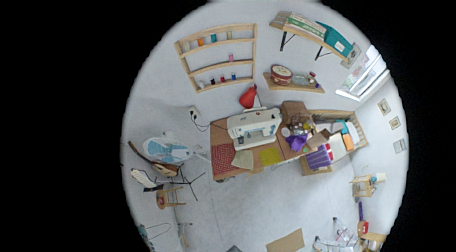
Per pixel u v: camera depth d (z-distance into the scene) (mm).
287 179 1493
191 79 354
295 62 487
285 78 447
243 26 225
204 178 1298
